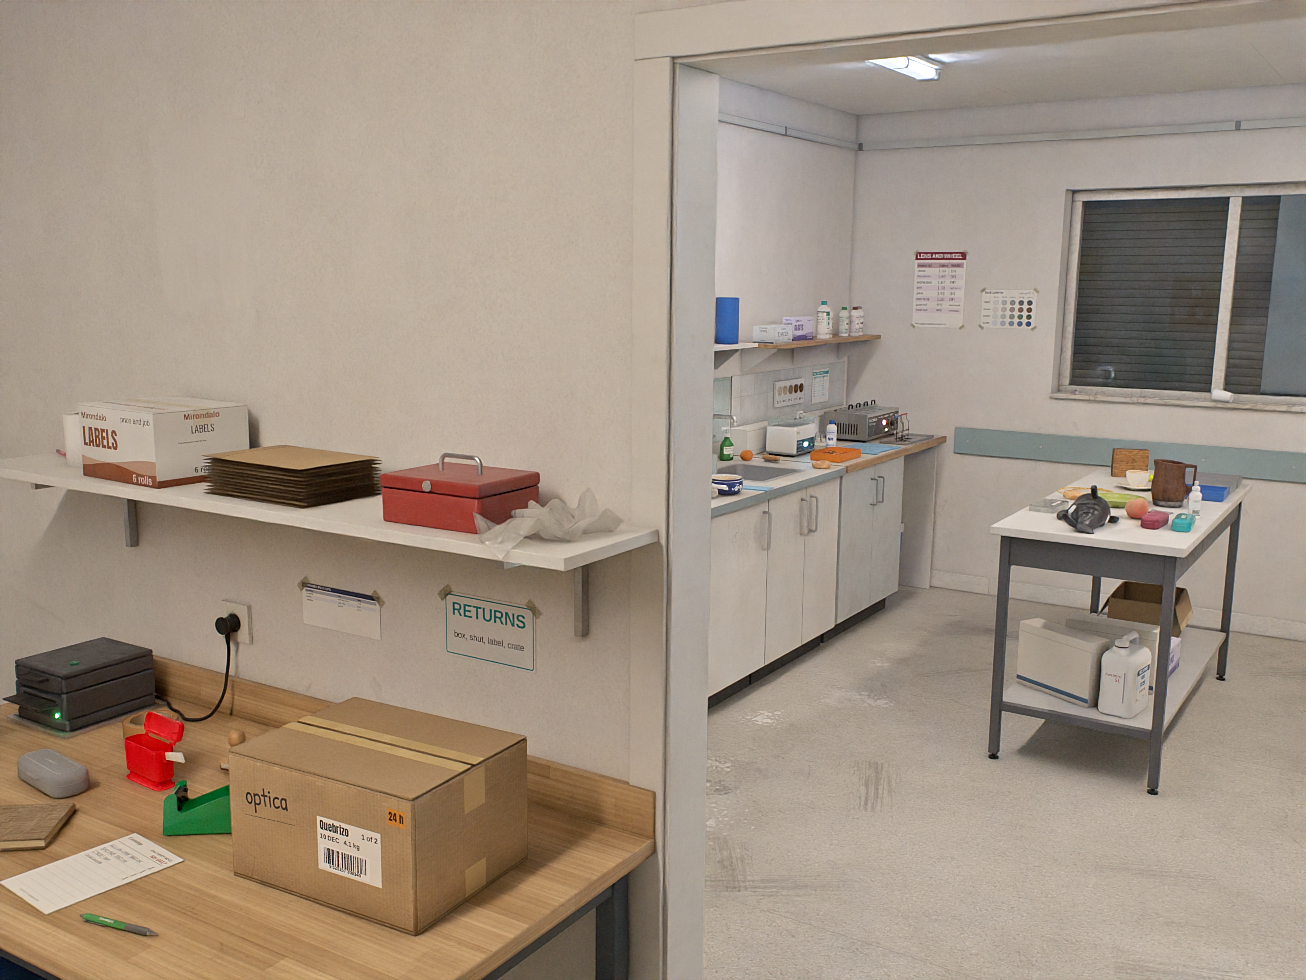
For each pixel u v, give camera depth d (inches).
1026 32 62.22
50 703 97.14
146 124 97.50
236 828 74.10
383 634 91.78
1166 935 135.88
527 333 80.41
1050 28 61.22
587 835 80.43
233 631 99.99
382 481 77.41
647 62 72.16
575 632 80.82
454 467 80.14
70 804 82.81
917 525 282.93
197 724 99.54
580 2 74.56
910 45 65.76
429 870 68.52
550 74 76.48
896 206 277.77
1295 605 246.32
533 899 72.23
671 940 81.93
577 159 76.33
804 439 244.18
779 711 202.97
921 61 204.92
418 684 90.57
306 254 90.22
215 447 92.11
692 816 82.62
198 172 95.12
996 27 61.78
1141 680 177.30
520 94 77.91
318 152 88.04
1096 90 242.23
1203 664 201.75
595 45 74.43
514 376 81.52
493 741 74.82
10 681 120.25
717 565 195.31
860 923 137.20
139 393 103.08
